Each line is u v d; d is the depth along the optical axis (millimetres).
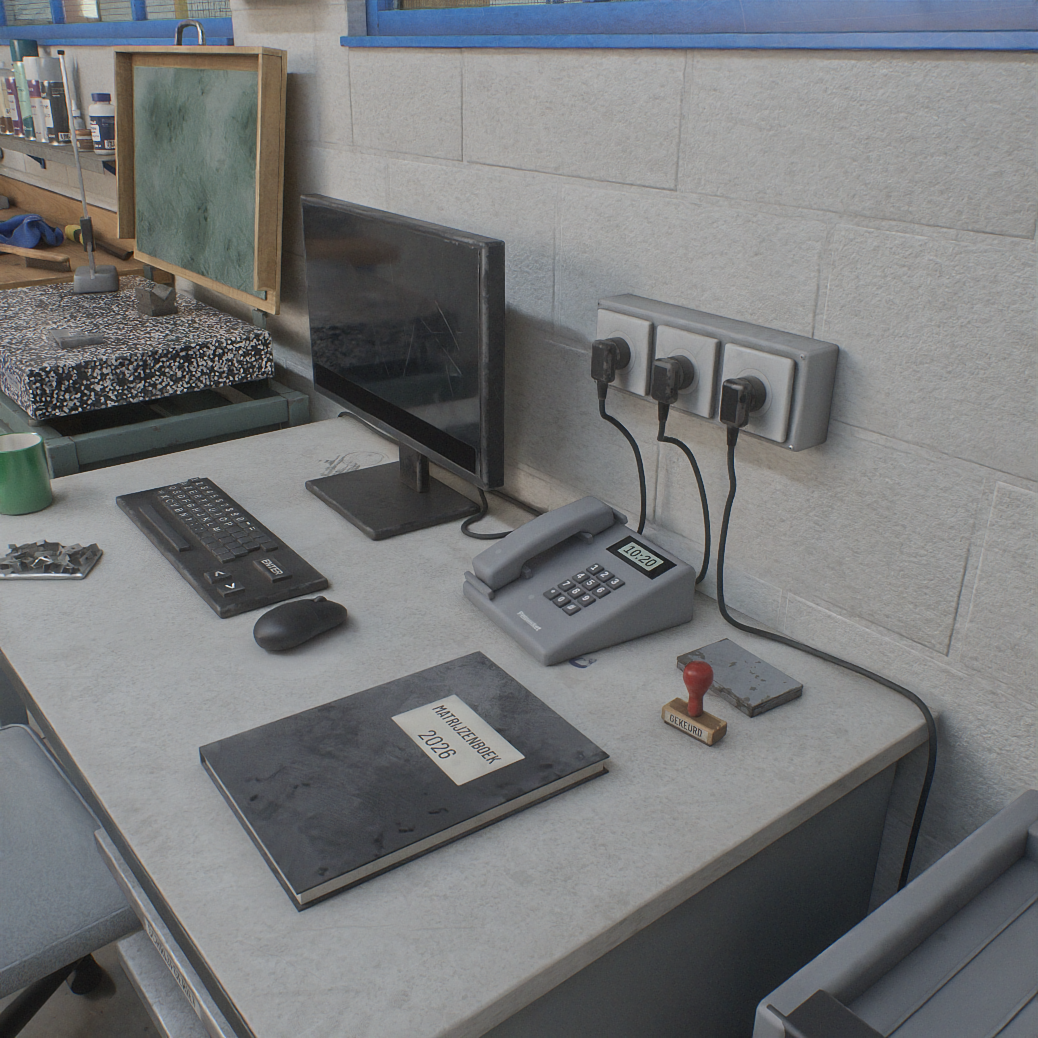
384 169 1581
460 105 1400
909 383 979
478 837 859
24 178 3093
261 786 886
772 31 1038
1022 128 843
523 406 1455
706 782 928
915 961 797
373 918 778
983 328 909
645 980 875
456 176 1446
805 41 960
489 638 1152
